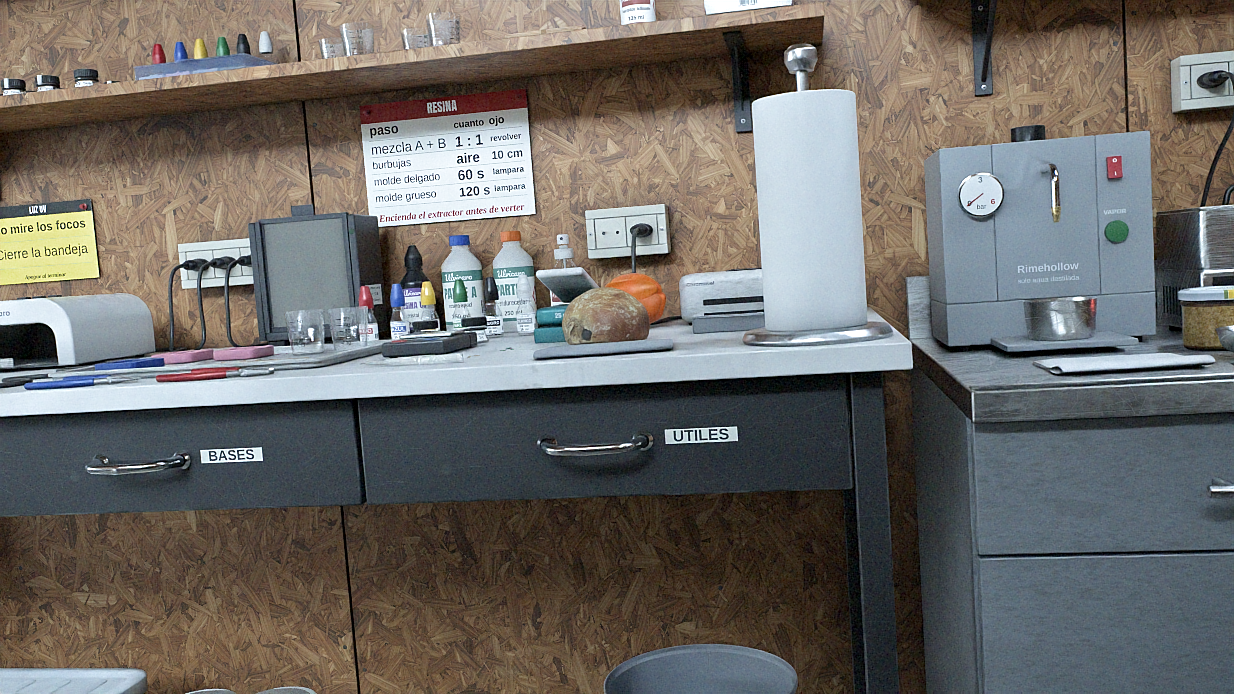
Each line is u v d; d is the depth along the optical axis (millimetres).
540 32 1503
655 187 1606
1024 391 965
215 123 1721
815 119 994
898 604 1600
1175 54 1465
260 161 1713
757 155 1037
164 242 1755
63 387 1132
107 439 1142
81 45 1749
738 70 1510
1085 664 998
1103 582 988
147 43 1728
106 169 1762
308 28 1679
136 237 1763
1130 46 1474
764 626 1638
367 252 1595
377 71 1494
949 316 1310
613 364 1007
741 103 1555
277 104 1699
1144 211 1260
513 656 1715
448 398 1071
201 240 1744
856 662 1567
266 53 1651
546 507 1682
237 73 1492
